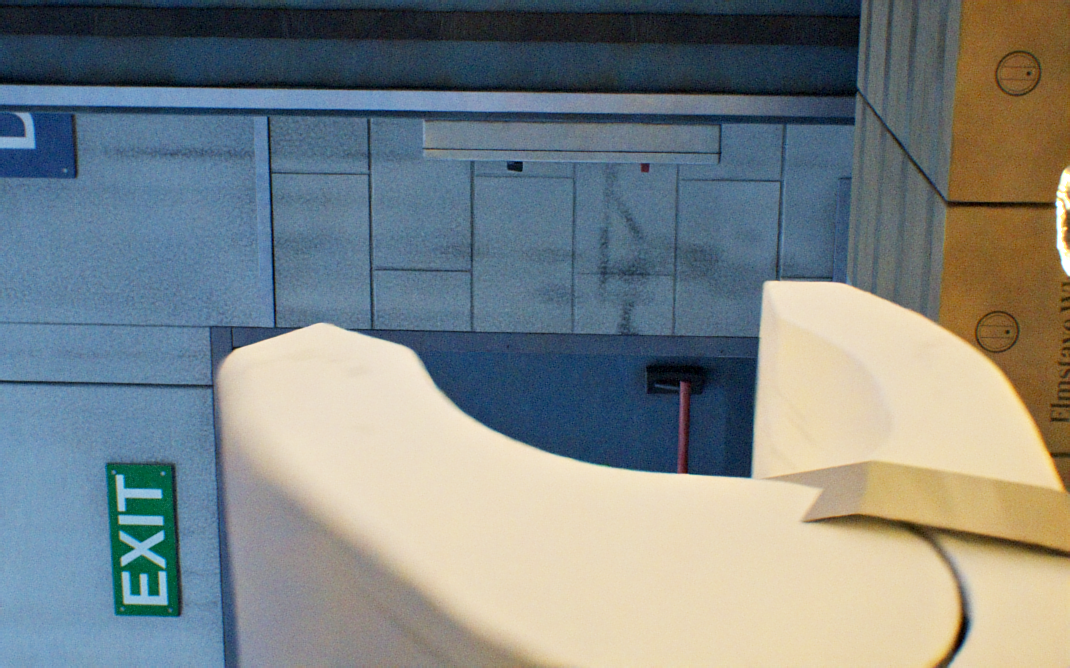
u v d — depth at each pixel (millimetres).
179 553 4527
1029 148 1954
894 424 218
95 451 4460
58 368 4403
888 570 190
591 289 4286
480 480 207
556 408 4581
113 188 4270
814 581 189
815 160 4175
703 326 4299
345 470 210
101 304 4352
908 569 191
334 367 244
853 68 3274
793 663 176
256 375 245
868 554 193
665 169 4197
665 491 205
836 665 176
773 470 267
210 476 4464
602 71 3296
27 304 4361
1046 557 193
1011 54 1928
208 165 4244
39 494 4499
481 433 217
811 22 3243
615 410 4575
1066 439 2041
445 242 4270
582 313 4303
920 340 245
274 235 4284
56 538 4531
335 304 4325
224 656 4604
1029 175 1962
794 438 259
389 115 3337
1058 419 2035
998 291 1998
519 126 3337
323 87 3316
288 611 220
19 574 4563
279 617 223
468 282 4295
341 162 4227
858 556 193
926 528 198
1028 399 2030
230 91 3307
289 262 4301
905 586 188
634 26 3259
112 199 4277
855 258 2676
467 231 4260
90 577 4557
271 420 226
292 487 210
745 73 3286
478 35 3276
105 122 4226
